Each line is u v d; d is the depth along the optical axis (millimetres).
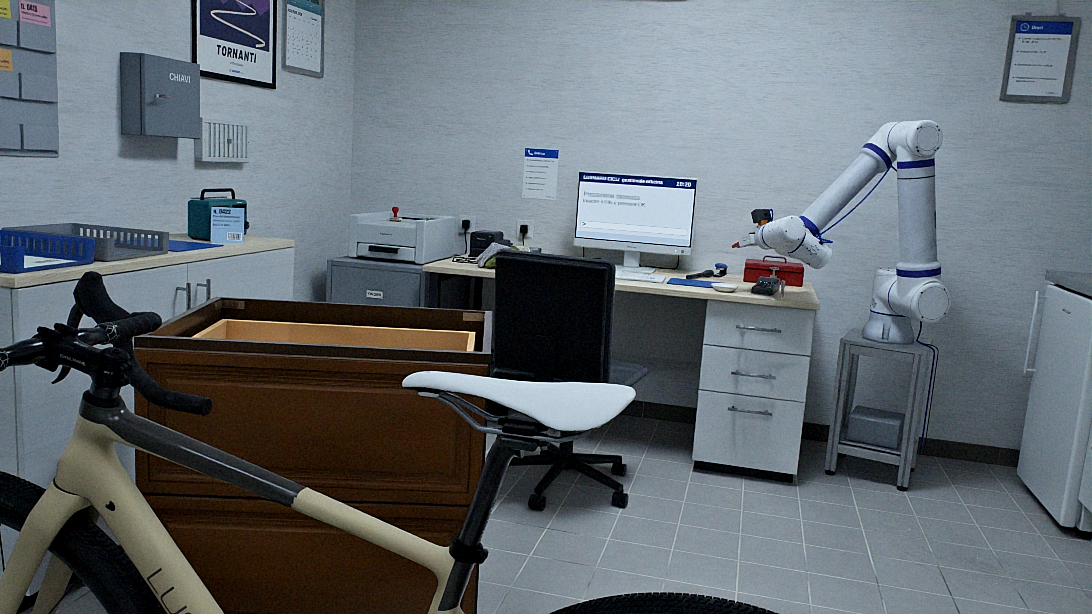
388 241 3787
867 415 3508
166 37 2928
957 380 3770
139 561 1091
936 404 3806
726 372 3329
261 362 1815
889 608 2431
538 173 4099
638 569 2569
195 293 2572
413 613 1932
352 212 4371
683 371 4066
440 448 1872
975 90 3590
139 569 1094
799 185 3817
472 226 4213
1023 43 3515
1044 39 3494
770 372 3288
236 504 1864
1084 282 3016
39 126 2436
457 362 1860
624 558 2635
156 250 2507
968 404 3773
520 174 4125
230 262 2728
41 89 2429
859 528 2980
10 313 1960
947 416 3801
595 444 3693
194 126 2976
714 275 3796
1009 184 3608
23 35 2353
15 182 2395
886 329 3396
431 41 4140
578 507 3004
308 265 4019
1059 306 3234
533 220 4142
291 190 3807
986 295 3692
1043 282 3630
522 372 2958
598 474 3079
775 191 3846
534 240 4155
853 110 3718
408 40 4168
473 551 982
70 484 1092
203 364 1809
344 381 1842
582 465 3123
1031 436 3393
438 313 2366
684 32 3845
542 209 4123
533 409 897
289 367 1820
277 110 3634
